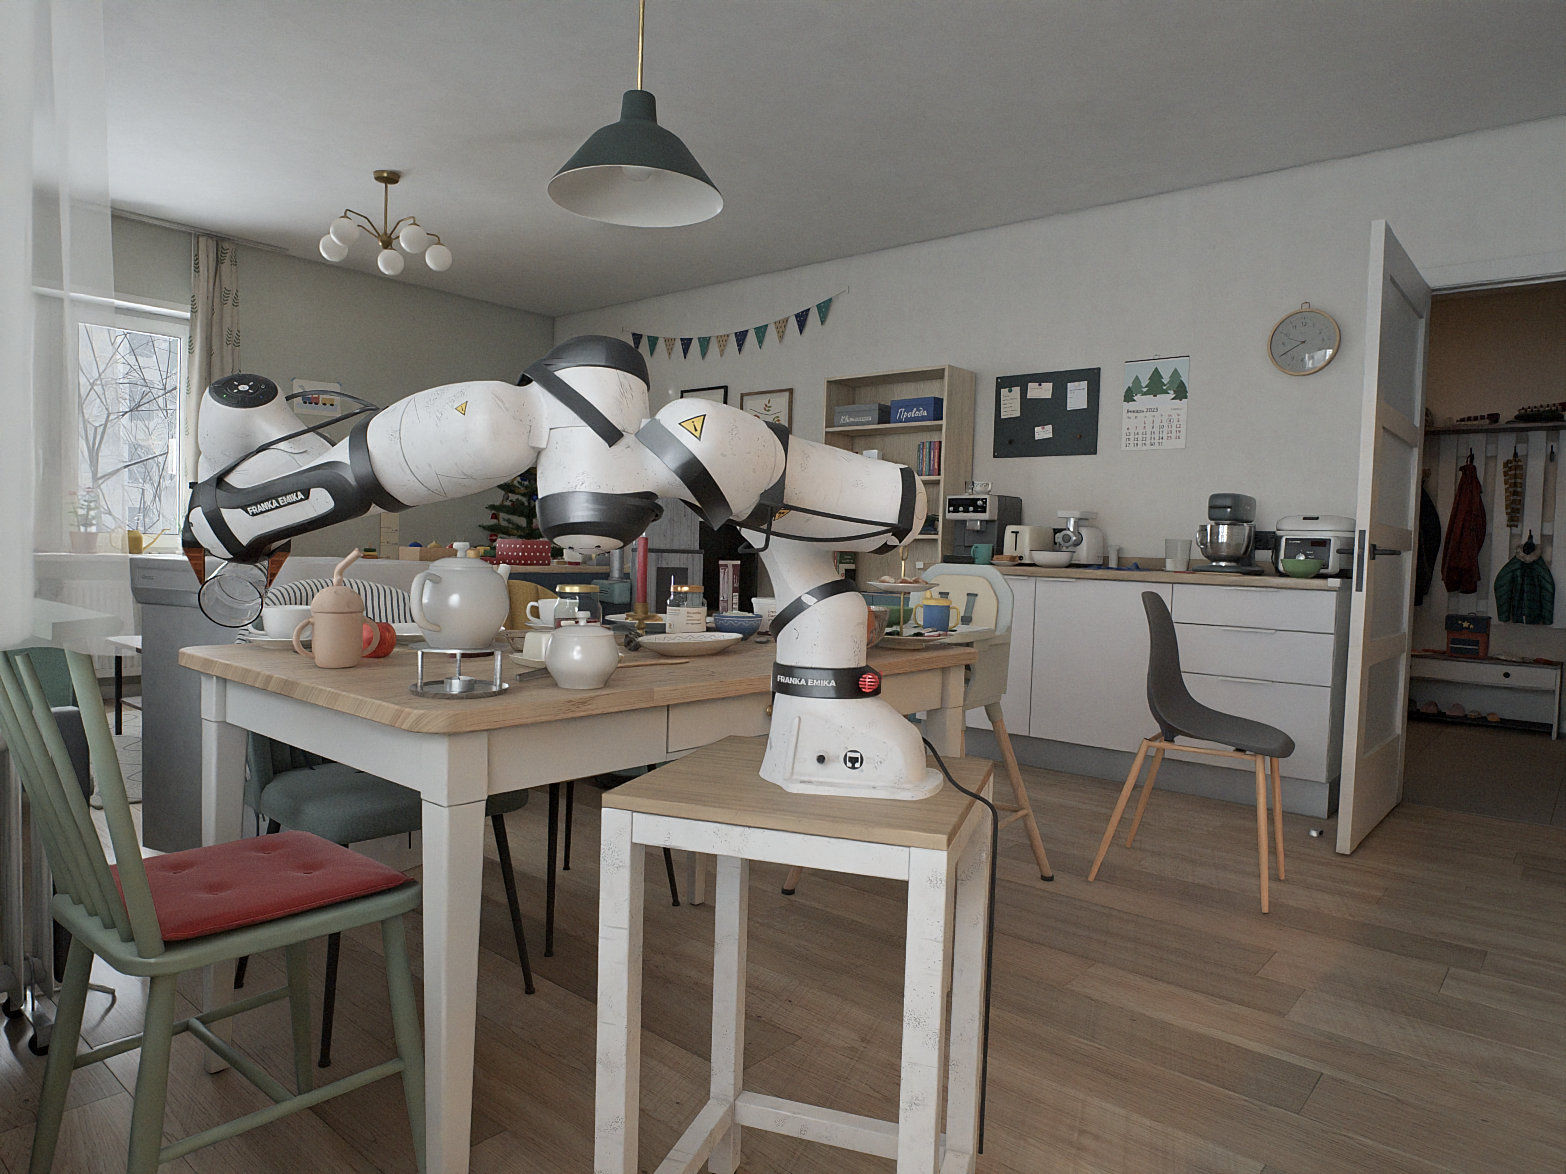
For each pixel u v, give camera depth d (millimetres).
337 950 1788
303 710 1478
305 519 998
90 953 1351
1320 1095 1762
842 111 3829
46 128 4178
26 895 2508
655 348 6825
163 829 2682
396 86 3719
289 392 6096
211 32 3338
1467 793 4180
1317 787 3713
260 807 1924
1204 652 3923
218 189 4897
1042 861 2891
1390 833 3520
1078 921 2586
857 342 5712
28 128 4180
